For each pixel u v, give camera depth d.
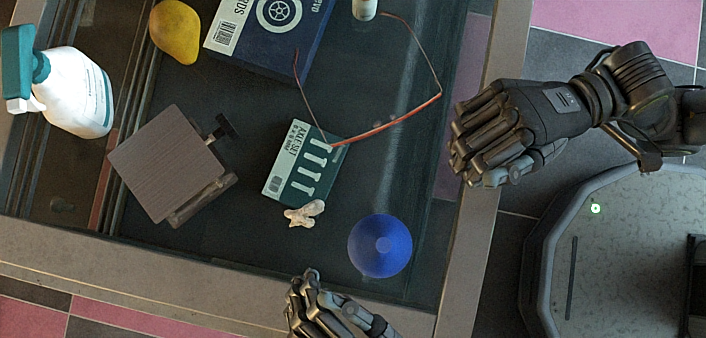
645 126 0.981
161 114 0.839
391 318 0.901
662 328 1.555
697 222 1.577
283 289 0.909
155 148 0.835
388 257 0.837
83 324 1.860
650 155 0.796
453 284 0.902
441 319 0.898
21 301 1.873
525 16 0.936
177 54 0.910
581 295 1.570
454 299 0.900
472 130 0.784
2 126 0.945
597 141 1.863
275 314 0.906
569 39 1.895
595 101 0.795
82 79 0.828
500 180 0.735
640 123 0.955
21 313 1.868
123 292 0.916
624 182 1.594
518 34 0.934
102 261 0.921
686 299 1.552
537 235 1.700
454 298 0.901
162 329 1.851
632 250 1.576
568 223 1.589
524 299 1.709
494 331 1.821
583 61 1.887
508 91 0.776
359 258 0.887
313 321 0.789
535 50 1.895
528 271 1.708
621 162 1.855
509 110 0.758
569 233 1.586
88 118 0.852
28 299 1.872
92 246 0.924
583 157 1.860
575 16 1.901
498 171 0.736
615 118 0.818
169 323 1.852
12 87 0.687
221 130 0.876
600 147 1.861
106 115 0.908
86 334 1.857
